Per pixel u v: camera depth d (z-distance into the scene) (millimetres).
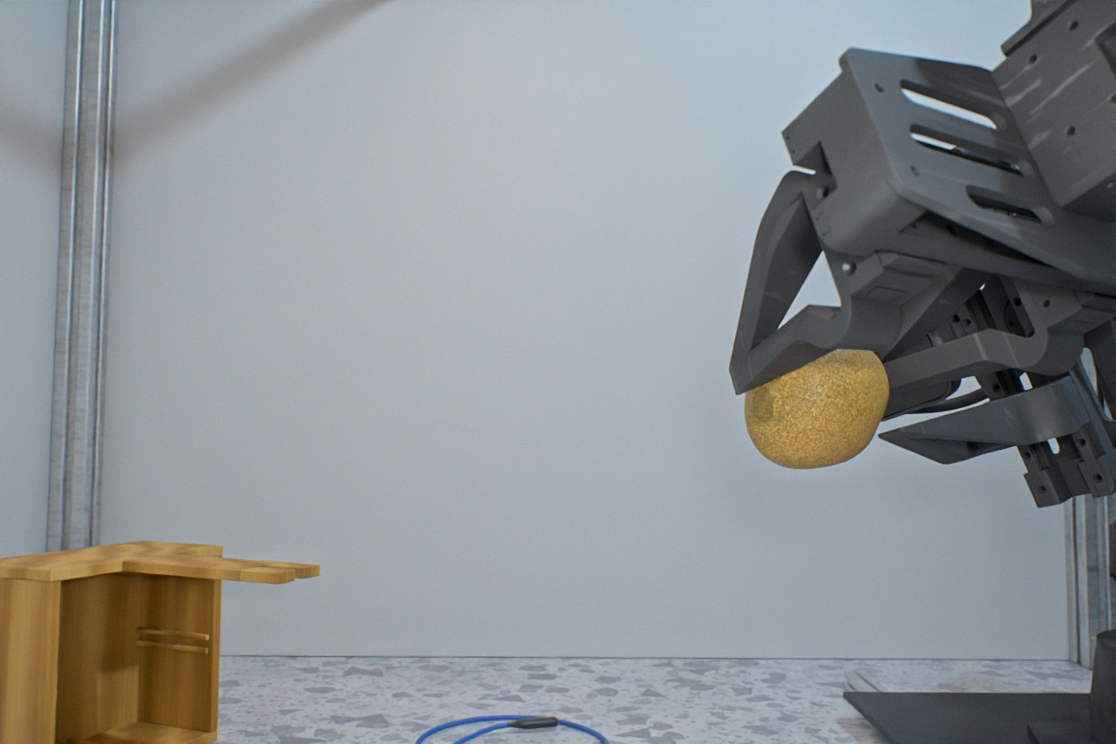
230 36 1108
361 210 1094
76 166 1061
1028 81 244
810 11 1107
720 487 1071
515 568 1065
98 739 744
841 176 216
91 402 1048
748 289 292
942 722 738
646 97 1101
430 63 1105
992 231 214
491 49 1106
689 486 1071
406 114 1101
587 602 1063
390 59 1105
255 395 1080
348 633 1061
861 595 1062
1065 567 1063
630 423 1076
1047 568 1063
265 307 1086
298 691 916
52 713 632
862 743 768
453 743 750
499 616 1062
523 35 1107
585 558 1066
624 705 873
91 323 1047
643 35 1106
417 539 1068
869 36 1105
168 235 1092
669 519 1069
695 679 967
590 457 1074
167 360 1083
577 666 1019
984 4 1107
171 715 779
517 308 1085
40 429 1018
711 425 1075
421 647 1060
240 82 1104
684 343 1082
